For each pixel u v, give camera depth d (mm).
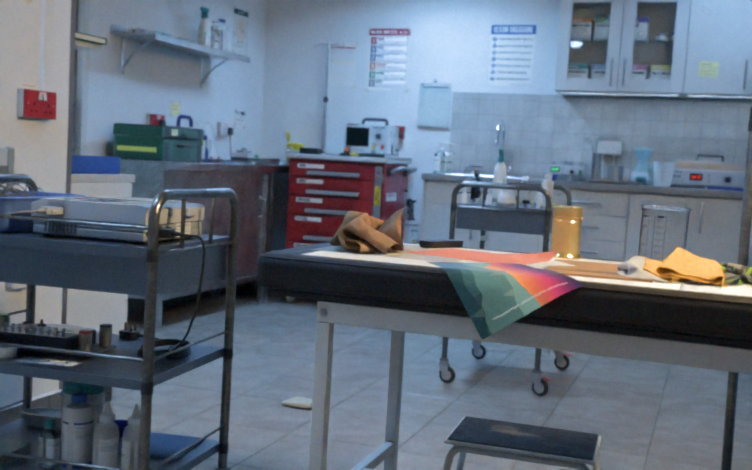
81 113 5023
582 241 5687
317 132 6850
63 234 2295
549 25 6260
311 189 6254
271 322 5624
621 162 6143
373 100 6694
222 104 6435
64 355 2418
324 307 2015
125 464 2296
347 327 5600
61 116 3215
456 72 6484
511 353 5099
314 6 6807
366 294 1964
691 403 4215
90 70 5079
